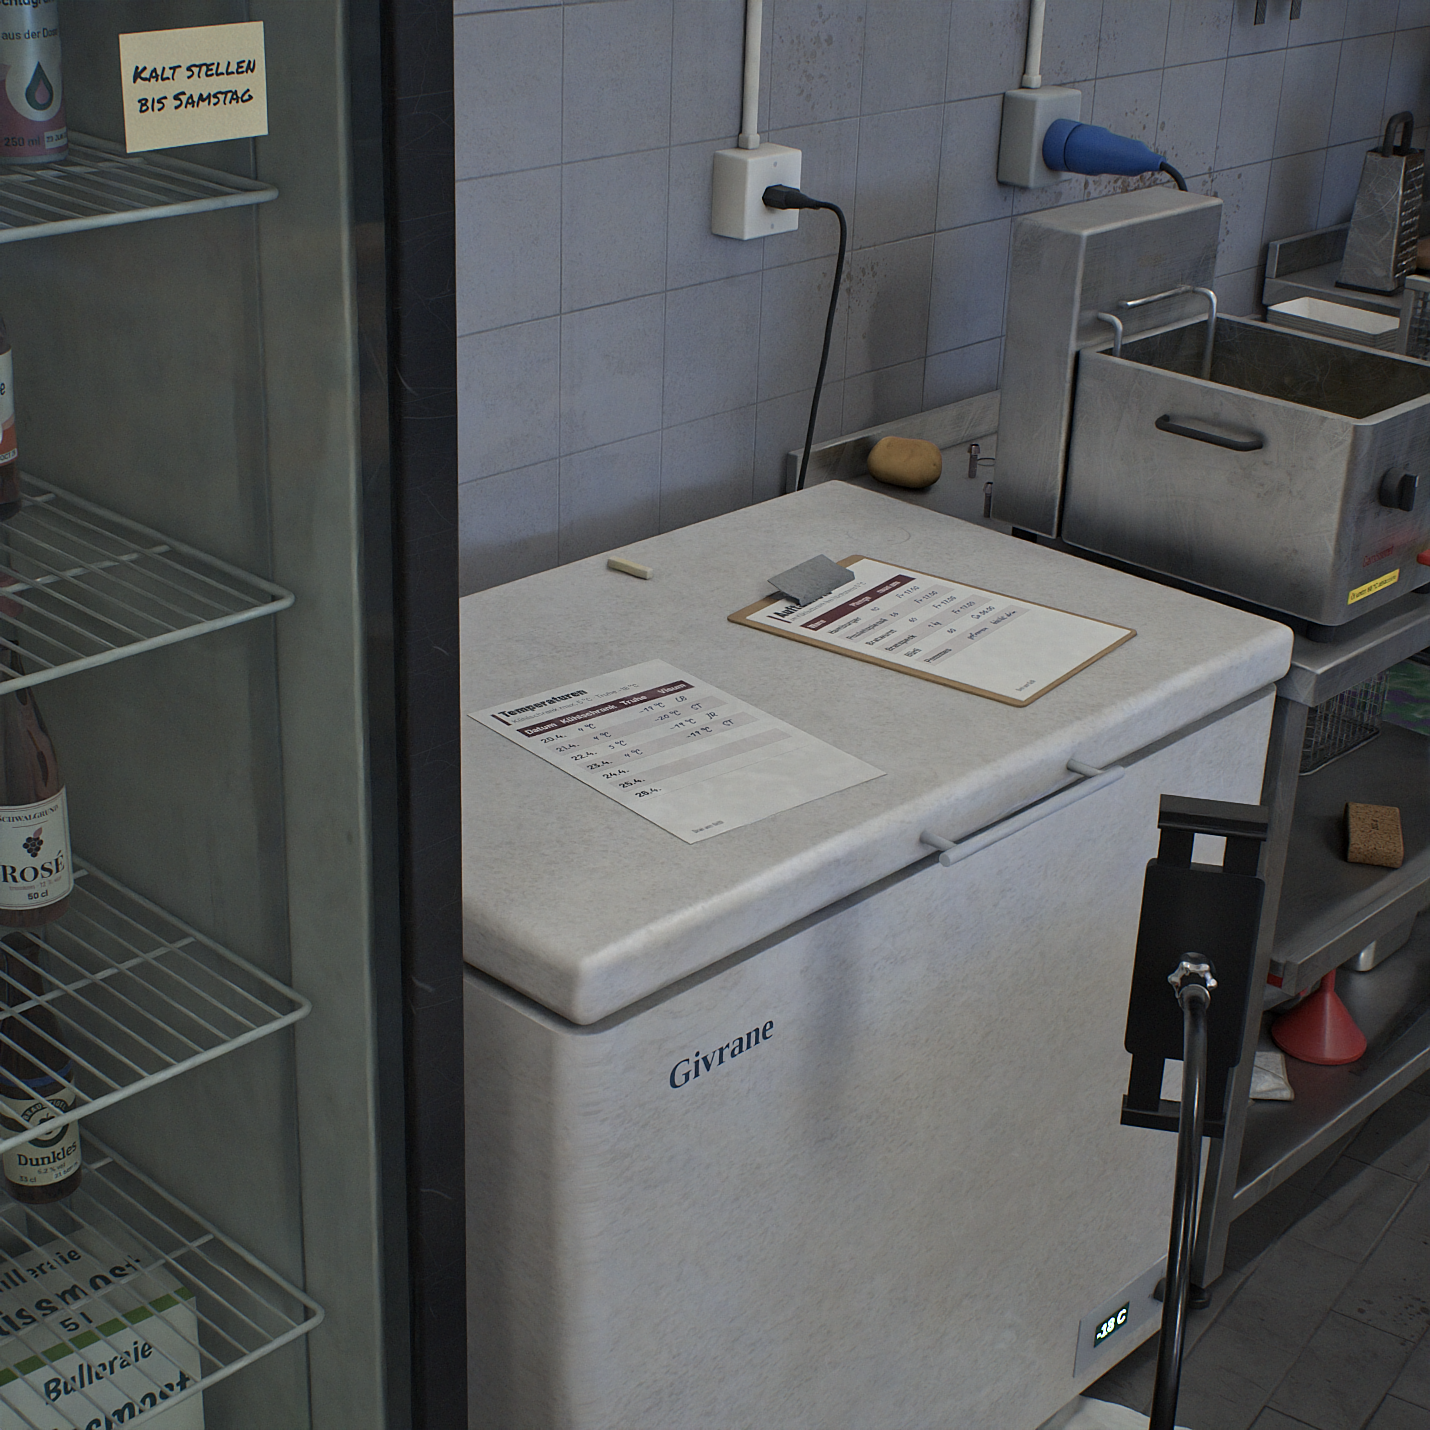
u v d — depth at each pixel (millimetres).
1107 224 2413
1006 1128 2139
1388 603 2450
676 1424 1888
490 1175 1767
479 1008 1716
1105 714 2043
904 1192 2040
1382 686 3169
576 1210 1717
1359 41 3369
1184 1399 2498
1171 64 3039
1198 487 2368
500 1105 1732
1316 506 2280
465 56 2187
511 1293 1793
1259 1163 2658
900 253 2750
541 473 2430
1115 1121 2298
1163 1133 2387
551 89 2277
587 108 2319
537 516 2445
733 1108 1808
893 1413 2151
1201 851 2253
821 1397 2045
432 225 1376
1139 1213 2404
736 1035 1780
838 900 1849
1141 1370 2538
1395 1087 2852
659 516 2584
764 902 1746
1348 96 3395
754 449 2667
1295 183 3361
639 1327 1807
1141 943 1463
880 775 1907
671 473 2577
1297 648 2326
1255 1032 2500
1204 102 3123
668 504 2589
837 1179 1952
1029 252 2433
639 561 2344
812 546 2402
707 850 1779
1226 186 3228
